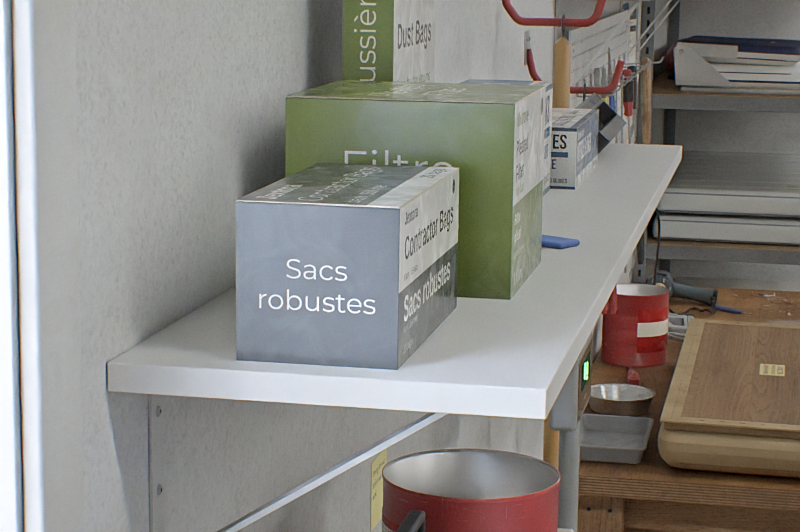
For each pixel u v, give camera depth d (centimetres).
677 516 347.2
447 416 240.4
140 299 121.7
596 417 369.2
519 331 126.7
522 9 290.5
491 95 141.5
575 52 343.5
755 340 408.5
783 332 417.6
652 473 341.2
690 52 531.0
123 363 115.7
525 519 154.0
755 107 521.5
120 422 119.1
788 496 332.2
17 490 103.2
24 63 99.4
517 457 165.9
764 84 527.9
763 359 389.8
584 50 358.6
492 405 111.1
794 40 611.4
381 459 200.0
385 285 113.8
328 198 116.1
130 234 119.3
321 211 113.9
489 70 261.0
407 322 116.9
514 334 125.7
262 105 148.1
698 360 387.6
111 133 115.0
